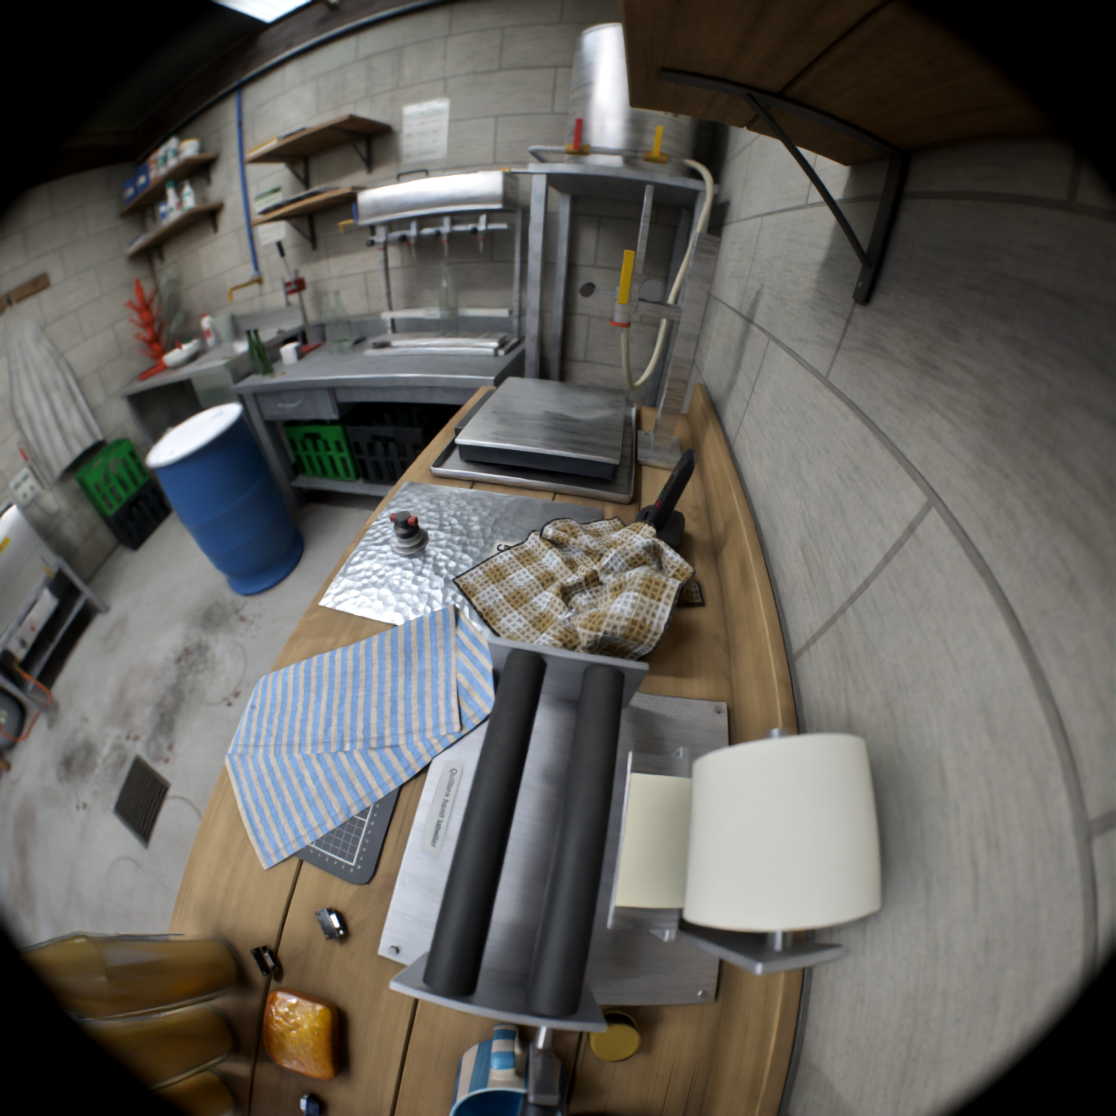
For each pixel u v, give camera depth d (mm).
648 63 118
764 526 475
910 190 131
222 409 1096
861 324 253
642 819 239
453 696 389
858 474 275
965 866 88
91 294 689
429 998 134
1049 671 81
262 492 1216
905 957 87
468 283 1353
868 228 204
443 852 281
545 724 381
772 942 130
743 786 171
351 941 210
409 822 305
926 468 189
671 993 195
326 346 1445
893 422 224
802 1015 121
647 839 229
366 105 664
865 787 148
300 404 1276
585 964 165
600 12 366
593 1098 118
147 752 795
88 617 1076
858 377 269
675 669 449
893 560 222
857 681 240
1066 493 77
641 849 224
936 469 179
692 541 610
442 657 434
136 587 1279
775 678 336
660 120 534
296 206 828
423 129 796
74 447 945
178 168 528
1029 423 97
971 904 71
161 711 921
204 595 1326
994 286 95
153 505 1534
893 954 96
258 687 366
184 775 799
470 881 194
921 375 185
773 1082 79
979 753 111
